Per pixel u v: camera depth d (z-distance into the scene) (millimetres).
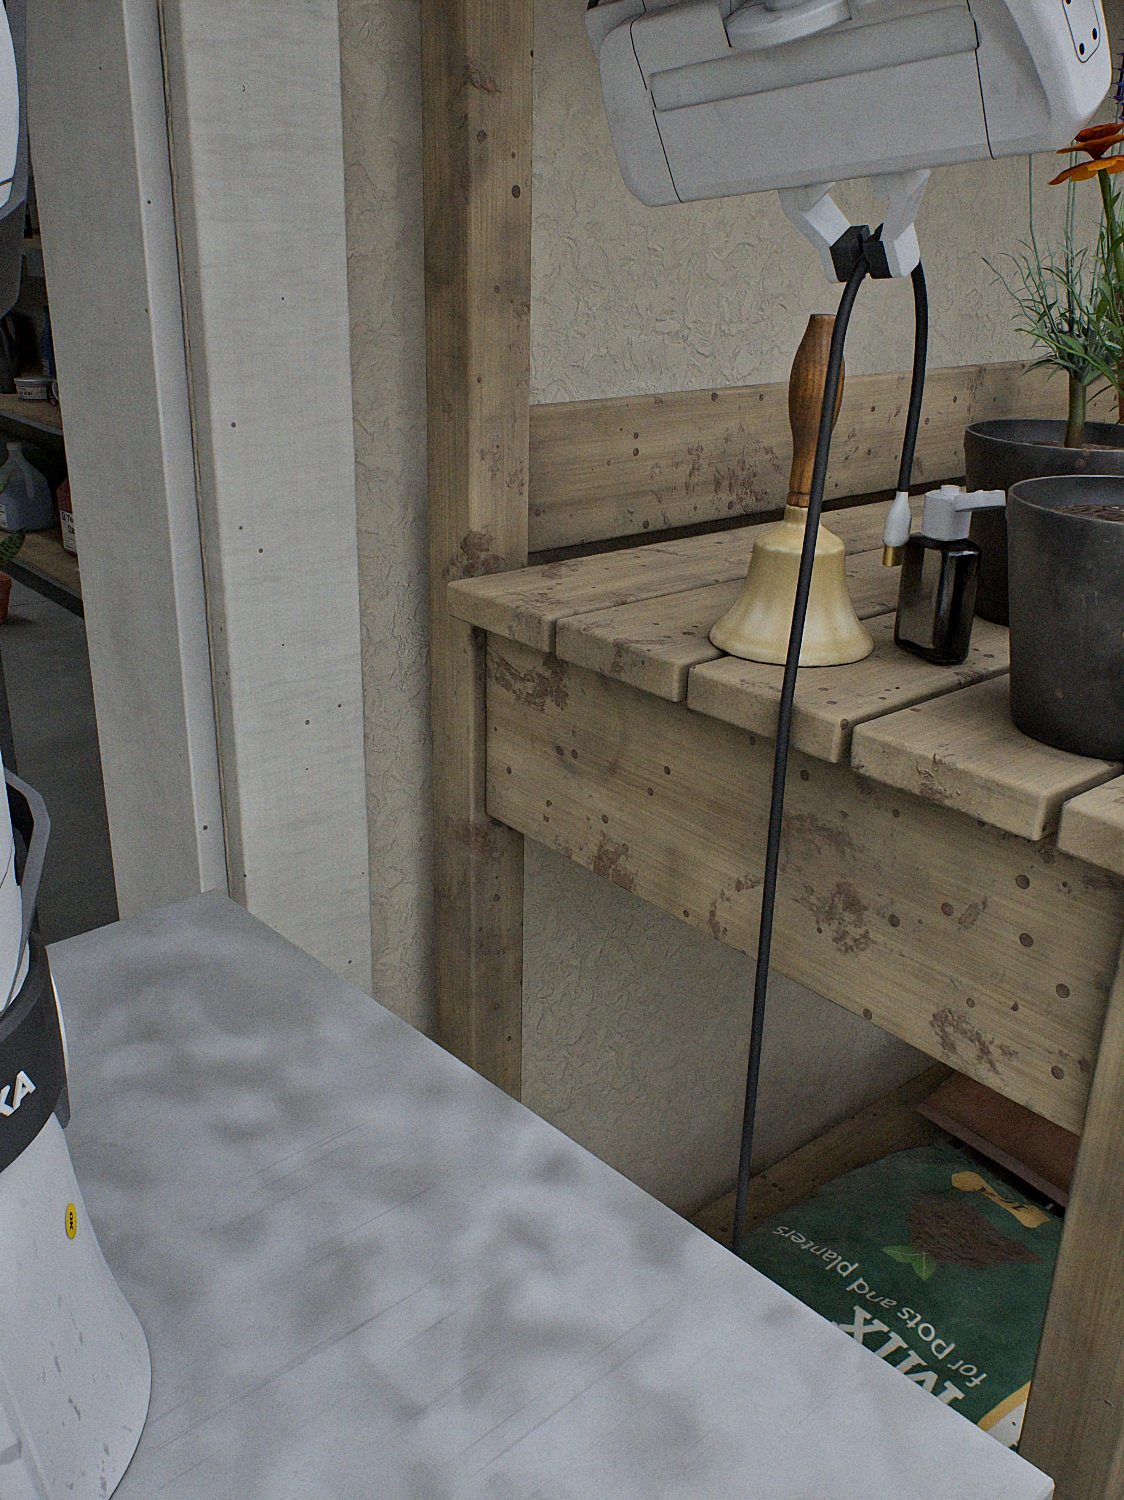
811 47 496
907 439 635
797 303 1026
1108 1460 583
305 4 690
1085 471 659
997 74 461
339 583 807
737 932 703
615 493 873
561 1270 430
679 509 916
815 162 524
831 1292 1025
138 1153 479
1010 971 576
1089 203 1240
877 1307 1009
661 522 909
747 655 652
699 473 918
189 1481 357
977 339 1190
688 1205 1305
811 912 659
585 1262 434
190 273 705
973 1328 992
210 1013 563
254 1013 563
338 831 863
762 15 498
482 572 802
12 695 3084
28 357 4731
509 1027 939
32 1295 322
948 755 544
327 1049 540
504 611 746
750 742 665
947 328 1157
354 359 794
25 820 359
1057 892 550
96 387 786
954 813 580
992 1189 1175
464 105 705
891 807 606
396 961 960
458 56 700
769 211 978
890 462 1054
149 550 780
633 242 904
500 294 751
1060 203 1210
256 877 832
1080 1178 561
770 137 528
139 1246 436
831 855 640
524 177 738
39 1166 332
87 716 2969
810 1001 1339
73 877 2262
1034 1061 577
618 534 886
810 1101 1398
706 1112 1277
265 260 717
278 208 713
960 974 597
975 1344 980
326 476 780
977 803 534
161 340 717
